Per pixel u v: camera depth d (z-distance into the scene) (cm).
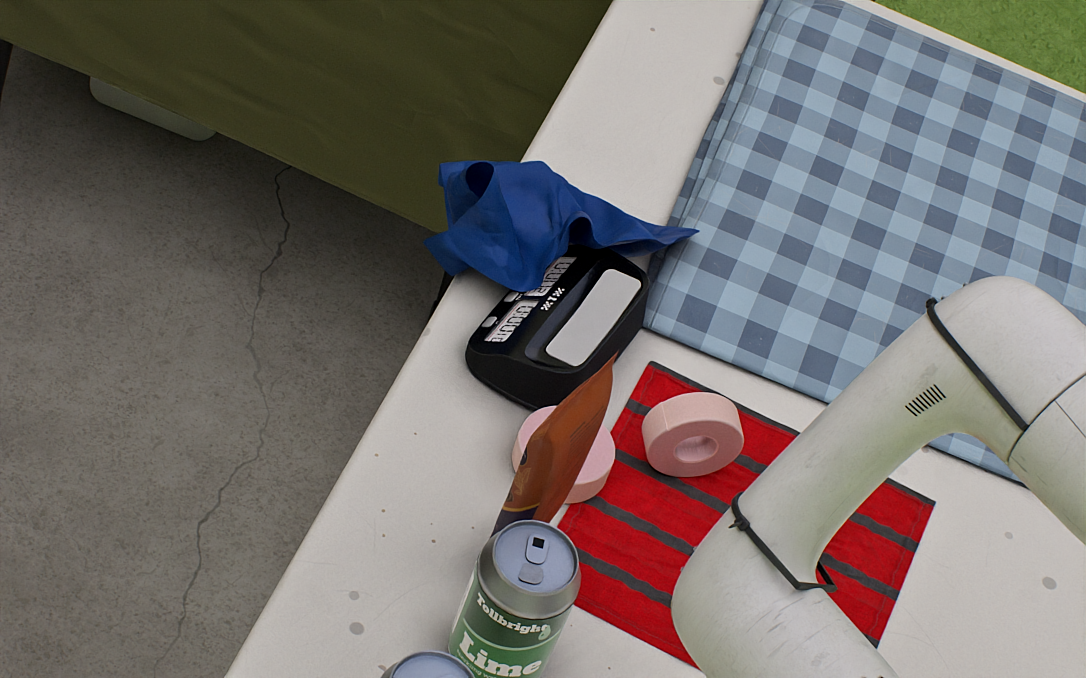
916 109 196.7
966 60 202.1
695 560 126.4
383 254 274.4
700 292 177.1
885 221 187.1
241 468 249.9
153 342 258.2
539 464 144.6
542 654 147.2
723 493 165.9
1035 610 165.6
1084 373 118.2
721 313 176.2
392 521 157.9
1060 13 345.6
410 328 268.0
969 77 200.7
